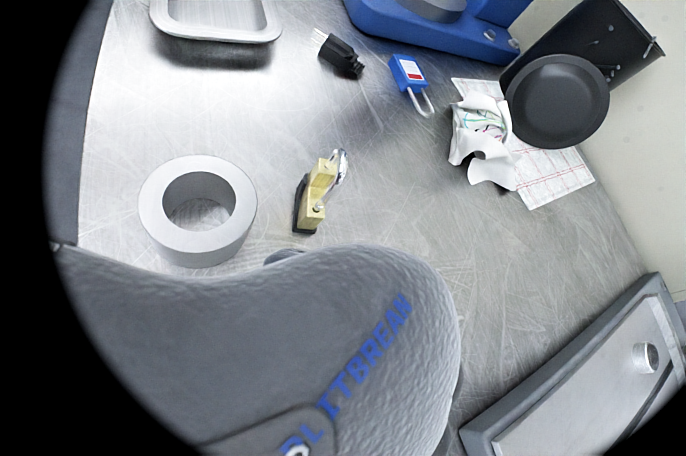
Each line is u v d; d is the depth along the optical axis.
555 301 0.366
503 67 0.631
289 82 0.328
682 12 0.465
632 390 0.301
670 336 0.377
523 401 0.243
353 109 0.355
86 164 0.194
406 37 0.469
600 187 0.589
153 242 0.172
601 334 0.332
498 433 0.215
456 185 0.379
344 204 0.288
